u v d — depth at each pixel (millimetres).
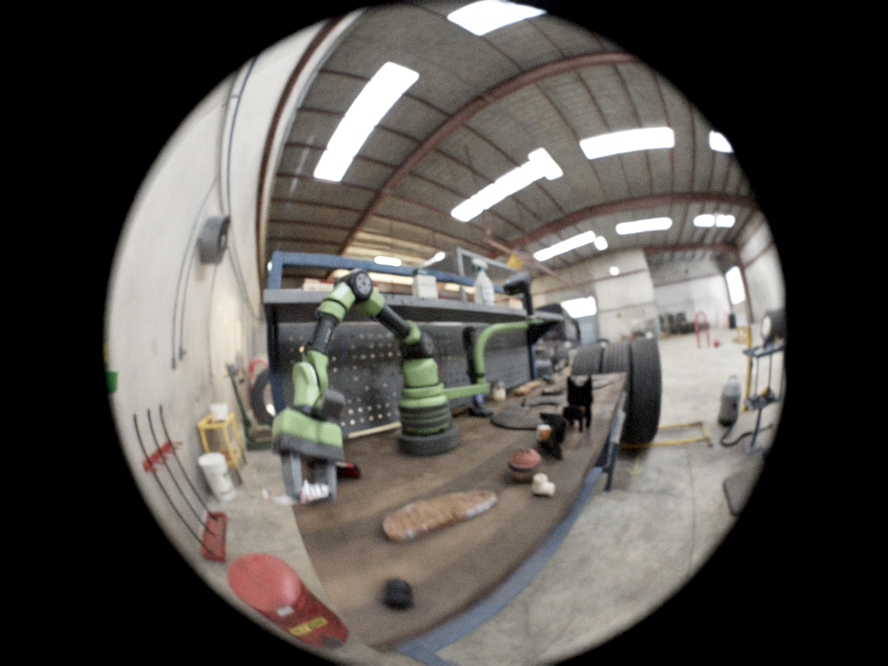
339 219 9094
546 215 11067
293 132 3495
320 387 311
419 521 253
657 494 715
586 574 435
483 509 281
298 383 289
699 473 565
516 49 1523
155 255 351
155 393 425
